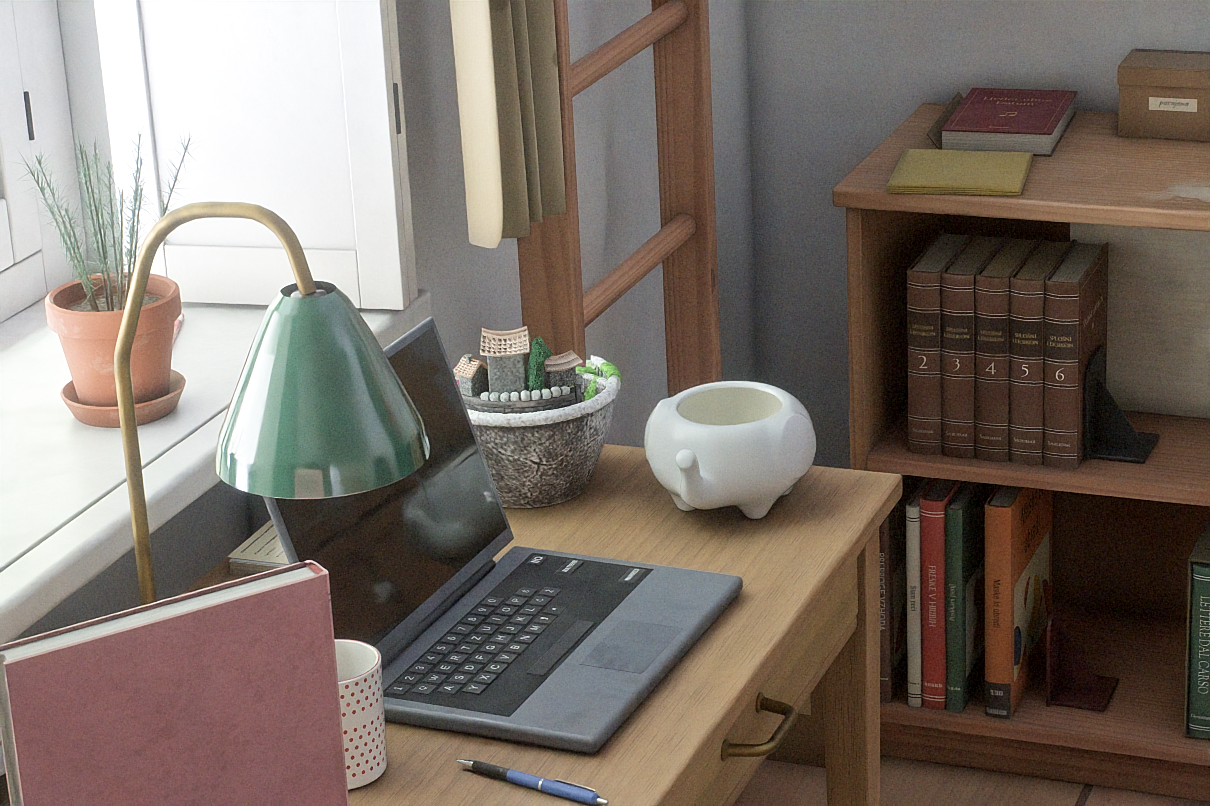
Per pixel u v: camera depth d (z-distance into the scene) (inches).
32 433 100.44
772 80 152.43
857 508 104.11
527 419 102.74
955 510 140.62
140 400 100.60
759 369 158.83
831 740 109.68
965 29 147.43
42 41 112.75
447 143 117.82
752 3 151.30
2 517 93.36
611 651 92.37
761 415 106.82
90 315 98.53
